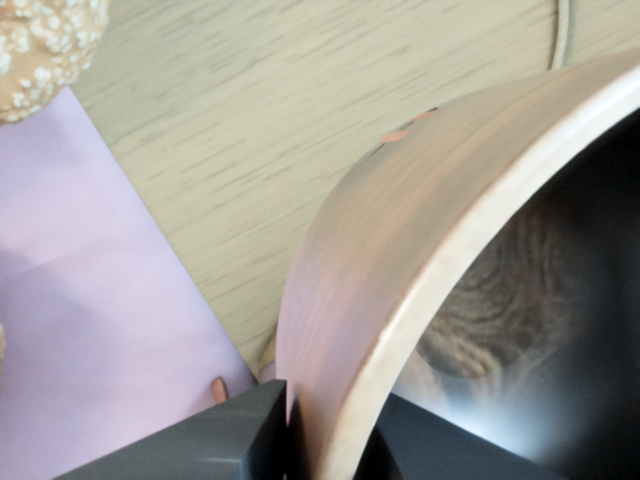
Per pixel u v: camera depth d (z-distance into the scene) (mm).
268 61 306
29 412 346
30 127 298
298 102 314
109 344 341
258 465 145
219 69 303
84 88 296
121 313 336
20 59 260
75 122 300
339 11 303
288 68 308
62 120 299
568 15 320
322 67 311
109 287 330
